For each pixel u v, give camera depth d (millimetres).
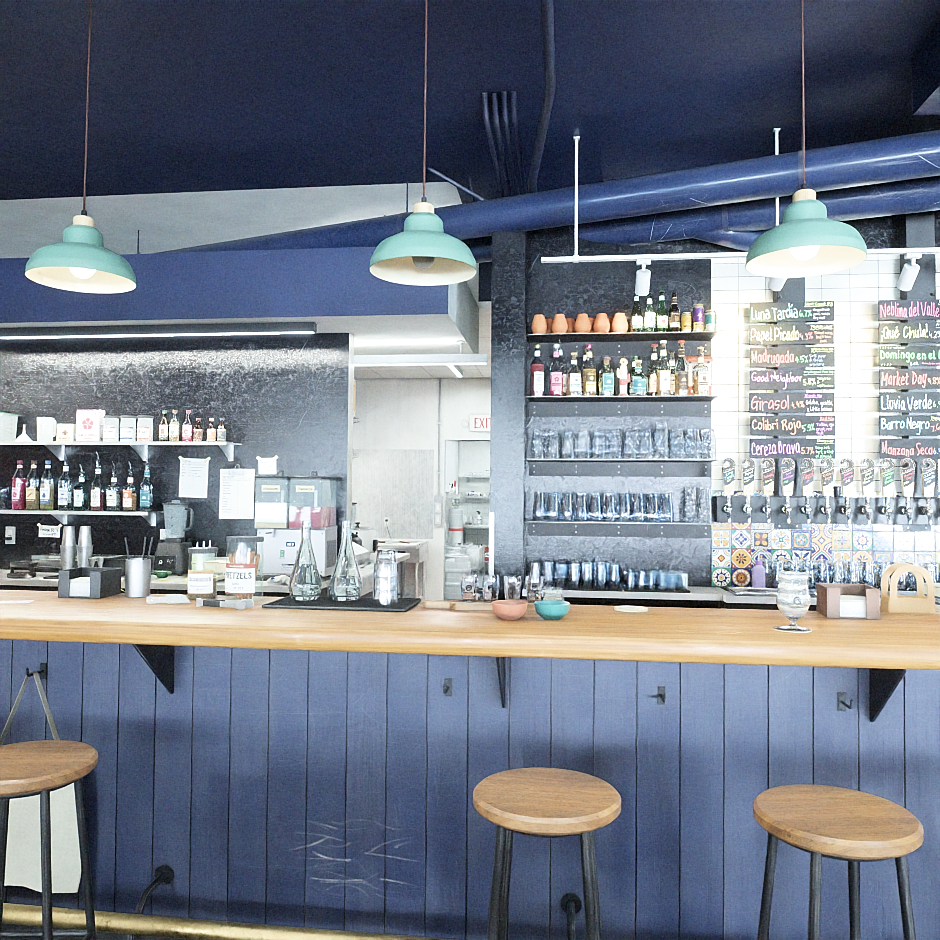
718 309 4676
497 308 4567
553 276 4806
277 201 5203
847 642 1974
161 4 3107
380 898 2373
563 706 2329
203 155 4502
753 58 3453
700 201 4096
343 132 4203
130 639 2182
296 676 2428
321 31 3284
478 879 2341
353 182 4877
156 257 4829
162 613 2350
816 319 4503
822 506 4424
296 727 2423
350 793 2395
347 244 4944
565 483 4754
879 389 4554
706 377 4456
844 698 2233
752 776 2259
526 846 2327
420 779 2372
